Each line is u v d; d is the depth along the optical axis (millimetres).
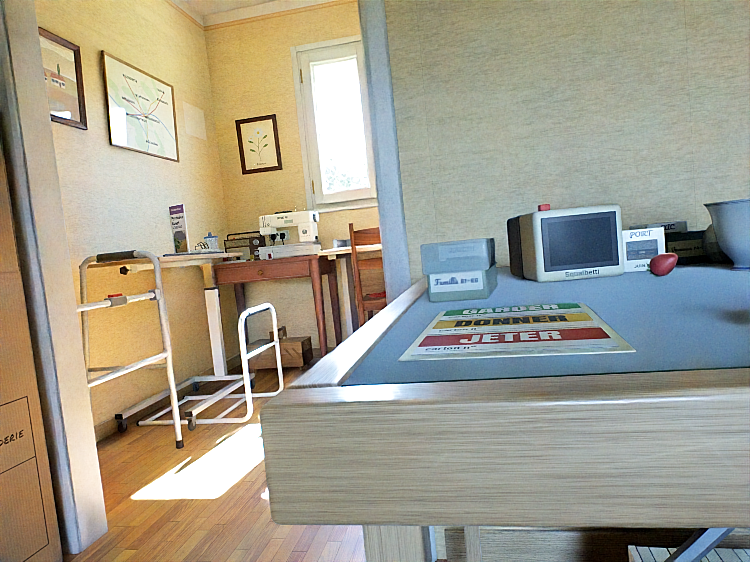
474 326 330
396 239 1146
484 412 186
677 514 177
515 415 184
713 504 174
